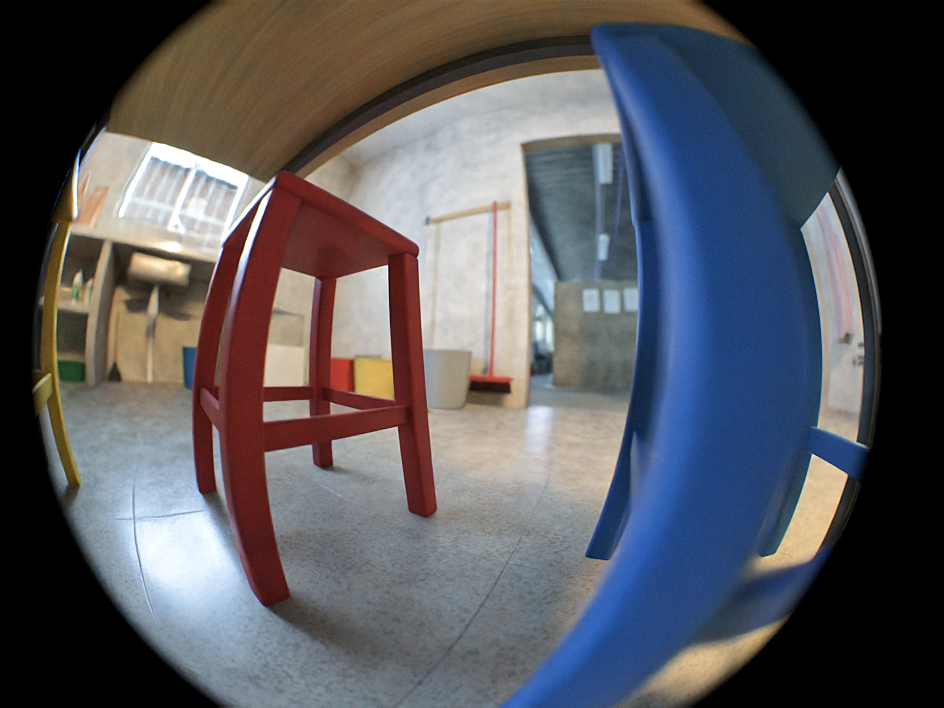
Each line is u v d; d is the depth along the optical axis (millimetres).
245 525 150
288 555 227
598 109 1376
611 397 2253
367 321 2261
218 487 316
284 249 219
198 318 1356
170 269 857
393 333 408
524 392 1603
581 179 4061
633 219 247
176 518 177
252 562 141
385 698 64
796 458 98
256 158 399
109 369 625
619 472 253
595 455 700
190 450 401
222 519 238
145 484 190
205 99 159
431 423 1129
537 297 12325
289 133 356
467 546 314
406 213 2161
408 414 397
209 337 308
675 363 50
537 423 1189
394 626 157
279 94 244
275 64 172
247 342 185
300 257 399
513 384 1639
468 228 1861
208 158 325
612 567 54
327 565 232
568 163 3668
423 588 222
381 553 281
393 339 408
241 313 180
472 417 1308
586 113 1429
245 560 139
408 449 400
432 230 2011
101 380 474
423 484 394
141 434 334
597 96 1364
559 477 562
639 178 168
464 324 1824
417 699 68
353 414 303
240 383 176
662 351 229
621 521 243
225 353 176
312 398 526
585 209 5024
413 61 239
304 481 450
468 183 1890
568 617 161
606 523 255
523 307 1641
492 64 223
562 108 1524
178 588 73
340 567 235
